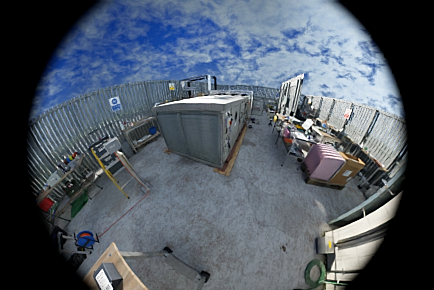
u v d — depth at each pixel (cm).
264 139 264.6
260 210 99.4
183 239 70.7
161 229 76.4
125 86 158.6
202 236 75.9
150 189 125.7
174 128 159.7
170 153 214.4
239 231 79.8
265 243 62.3
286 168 158.9
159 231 73.6
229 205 110.6
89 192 79.1
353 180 77.8
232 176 154.5
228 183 142.5
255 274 34.5
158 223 82.2
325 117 280.6
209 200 117.9
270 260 44.1
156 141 271.7
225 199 118.7
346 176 68.3
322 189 98.7
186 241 69.1
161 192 123.8
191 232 79.1
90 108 89.9
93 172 97.6
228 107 108.2
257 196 118.3
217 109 100.6
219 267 45.6
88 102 80.3
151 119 237.6
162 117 161.9
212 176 155.8
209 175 157.8
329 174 89.6
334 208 61.5
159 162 185.4
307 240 47.3
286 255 43.0
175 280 28.4
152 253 35.2
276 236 66.0
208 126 125.0
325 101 266.8
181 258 51.3
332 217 52.9
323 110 292.7
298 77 181.7
